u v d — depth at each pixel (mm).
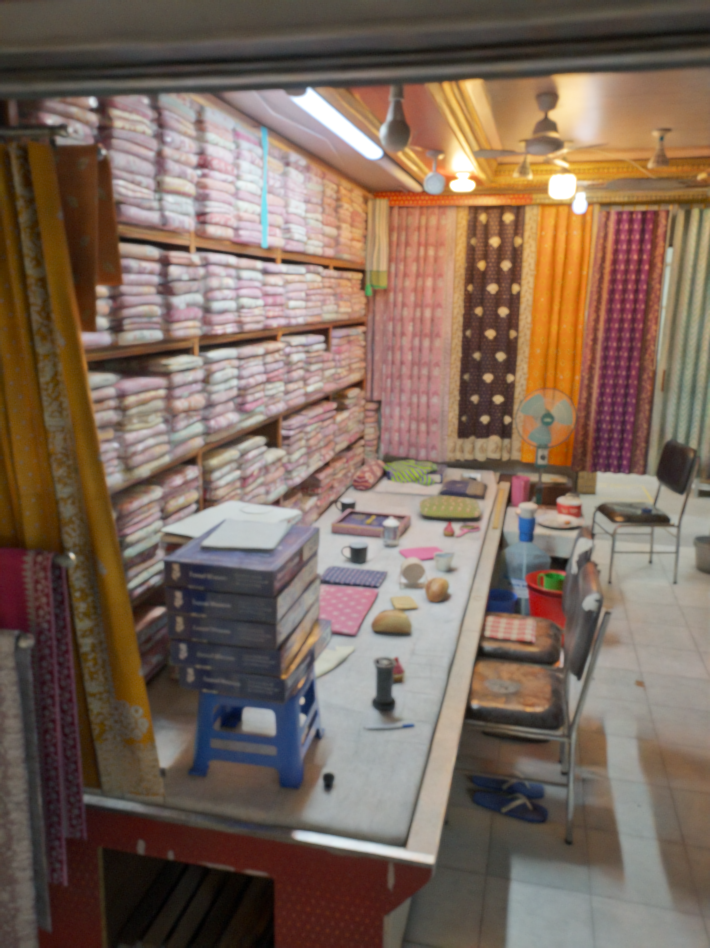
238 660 1957
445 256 5298
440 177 3629
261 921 2153
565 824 2662
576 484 5554
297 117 3032
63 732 1780
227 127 2809
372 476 5048
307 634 2185
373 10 762
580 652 2424
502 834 2606
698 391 5049
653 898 2353
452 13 747
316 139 3460
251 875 2411
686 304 4924
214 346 3307
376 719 2340
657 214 4870
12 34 850
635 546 5593
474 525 4263
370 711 2383
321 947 1914
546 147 3211
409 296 5415
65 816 1828
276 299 3426
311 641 2147
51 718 1717
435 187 3662
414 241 5329
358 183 4774
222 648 1960
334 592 3266
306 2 774
